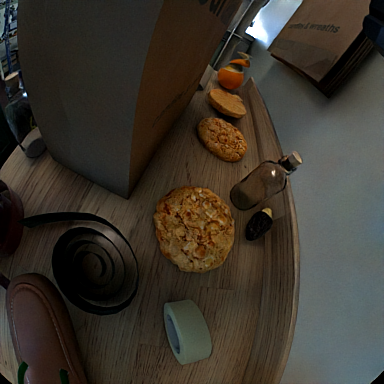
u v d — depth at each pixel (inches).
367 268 2.31
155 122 4.53
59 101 2.78
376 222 2.61
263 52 17.65
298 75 8.89
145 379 2.39
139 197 6.19
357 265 2.75
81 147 4.15
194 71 5.13
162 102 3.94
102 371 2.05
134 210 5.85
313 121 6.98
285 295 4.65
